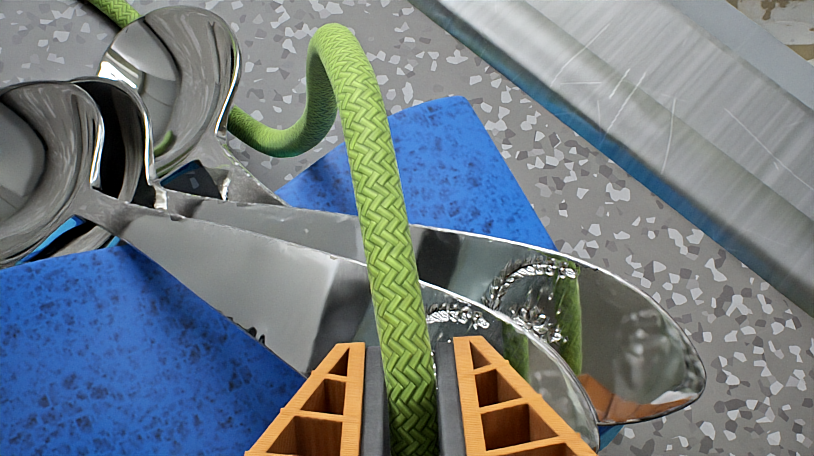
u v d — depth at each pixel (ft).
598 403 0.535
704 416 0.900
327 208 0.742
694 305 0.935
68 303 0.702
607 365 0.536
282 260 0.611
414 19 1.015
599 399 0.535
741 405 0.906
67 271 0.710
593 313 0.542
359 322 0.574
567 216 0.955
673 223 0.962
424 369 0.443
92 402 0.680
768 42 1.140
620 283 0.540
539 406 0.410
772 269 0.944
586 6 1.027
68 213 0.773
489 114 0.986
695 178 0.965
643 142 0.973
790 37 1.660
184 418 0.682
